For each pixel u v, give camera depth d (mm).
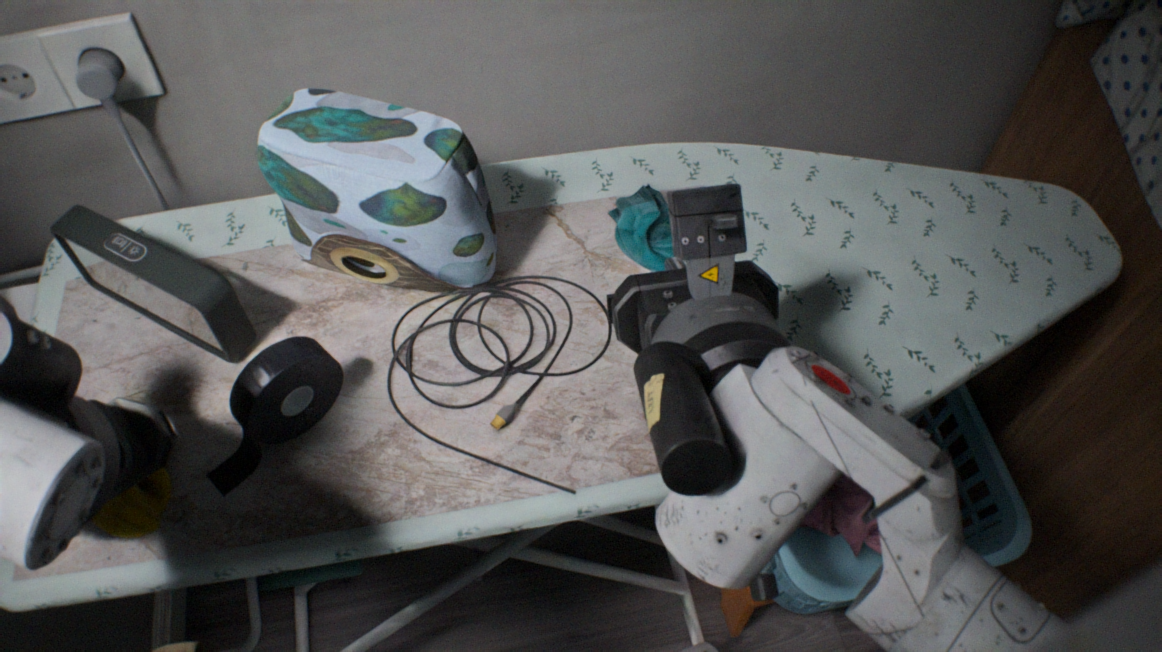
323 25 687
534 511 584
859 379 654
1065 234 756
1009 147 949
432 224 594
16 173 733
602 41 765
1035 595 1020
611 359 658
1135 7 668
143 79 678
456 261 645
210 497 579
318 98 613
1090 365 869
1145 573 816
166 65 682
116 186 778
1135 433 812
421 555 1451
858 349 671
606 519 1276
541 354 651
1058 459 945
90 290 688
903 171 798
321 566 612
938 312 696
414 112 608
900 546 346
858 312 693
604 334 672
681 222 467
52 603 539
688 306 491
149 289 613
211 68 696
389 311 681
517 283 698
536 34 743
